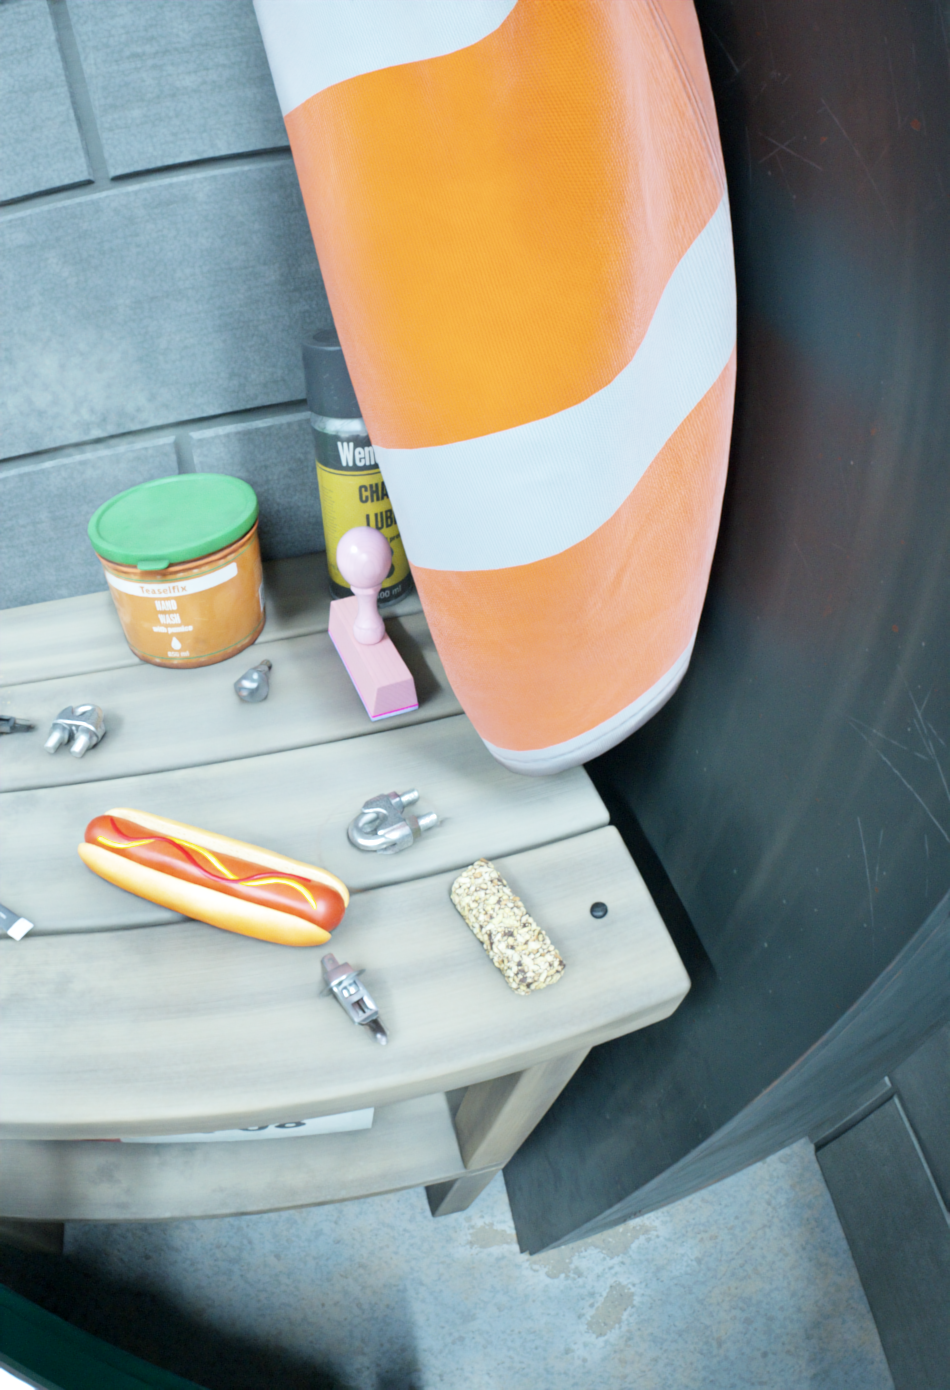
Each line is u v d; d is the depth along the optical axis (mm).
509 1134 416
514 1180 580
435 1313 498
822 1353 232
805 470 201
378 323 219
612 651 265
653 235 175
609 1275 457
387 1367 454
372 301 216
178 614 518
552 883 319
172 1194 524
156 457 611
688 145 172
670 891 332
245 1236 650
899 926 145
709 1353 313
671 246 185
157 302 548
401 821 363
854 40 105
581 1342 399
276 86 217
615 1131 365
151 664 560
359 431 485
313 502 629
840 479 181
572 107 149
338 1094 263
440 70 172
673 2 149
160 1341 541
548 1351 406
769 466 224
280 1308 555
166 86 462
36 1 427
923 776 143
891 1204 289
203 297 545
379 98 177
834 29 111
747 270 206
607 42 137
